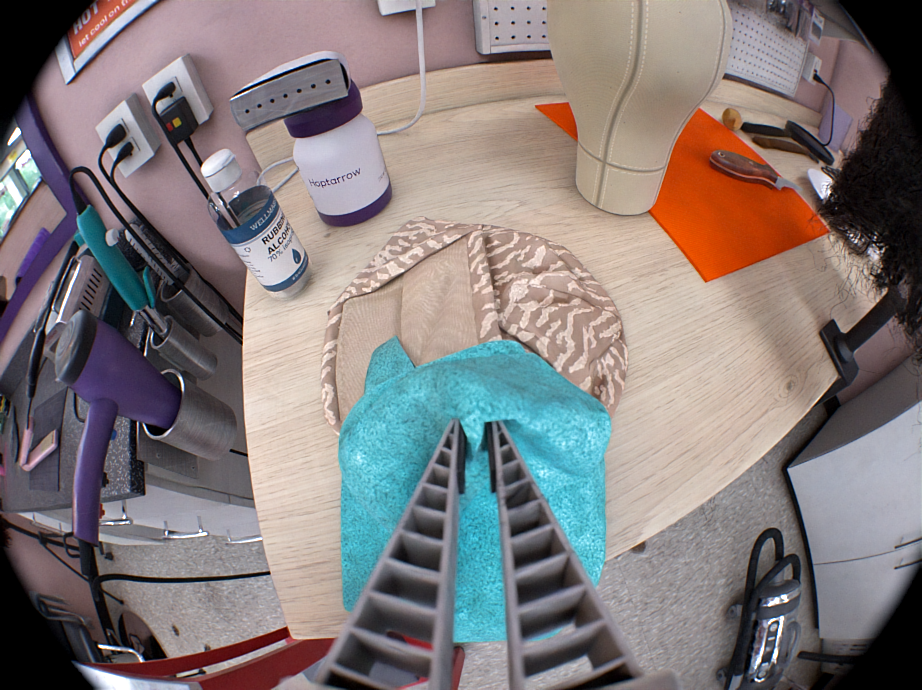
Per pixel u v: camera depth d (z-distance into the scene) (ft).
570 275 0.844
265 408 0.830
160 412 0.956
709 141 1.345
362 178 0.985
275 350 0.913
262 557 3.034
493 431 0.401
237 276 1.972
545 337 0.714
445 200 1.149
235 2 0.654
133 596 2.424
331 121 0.790
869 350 2.208
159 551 2.918
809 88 1.492
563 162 1.231
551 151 1.274
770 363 0.773
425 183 1.208
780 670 1.075
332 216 1.076
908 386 1.126
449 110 1.521
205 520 1.796
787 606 1.530
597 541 0.588
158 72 0.716
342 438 0.582
